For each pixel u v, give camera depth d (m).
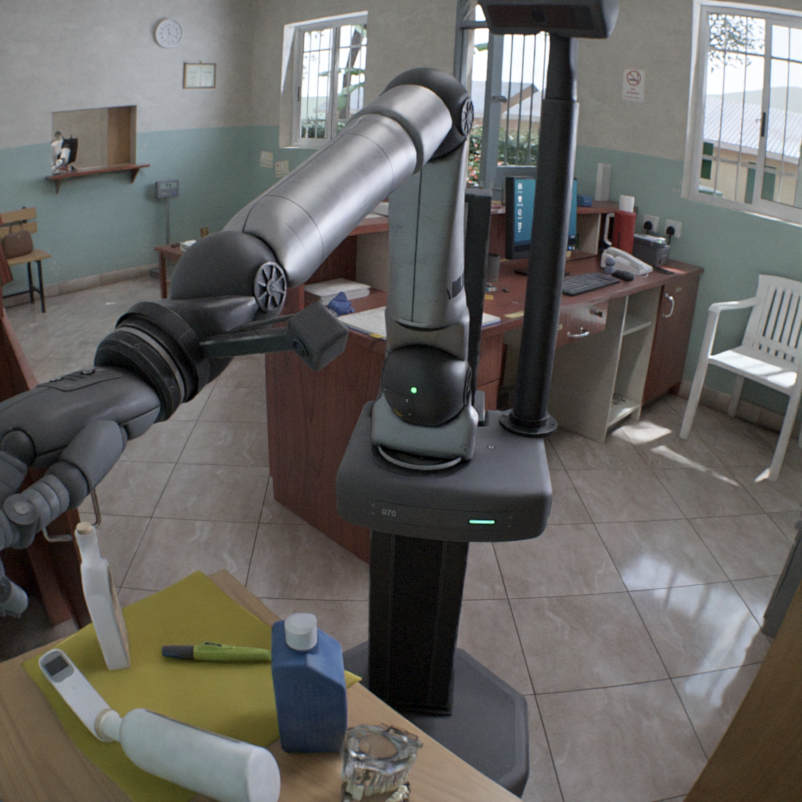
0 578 0.247
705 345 2.914
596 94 3.452
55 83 4.311
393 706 1.260
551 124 0.818
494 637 1.825
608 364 2.881
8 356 1.308
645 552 2.222
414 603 1.150
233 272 0.387
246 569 2.046
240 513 2.338
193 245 0.401
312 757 0.615
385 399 0.892
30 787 0.506
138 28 4.638
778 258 2.985
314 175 0.469
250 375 3.542
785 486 2.666
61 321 4.329
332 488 2.147
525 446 0.945
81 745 0.574
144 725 0.525
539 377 0.956
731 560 2.166
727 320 3.290
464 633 1.838
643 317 3.094
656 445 3.008
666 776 1.331
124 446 0.316
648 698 1.585
